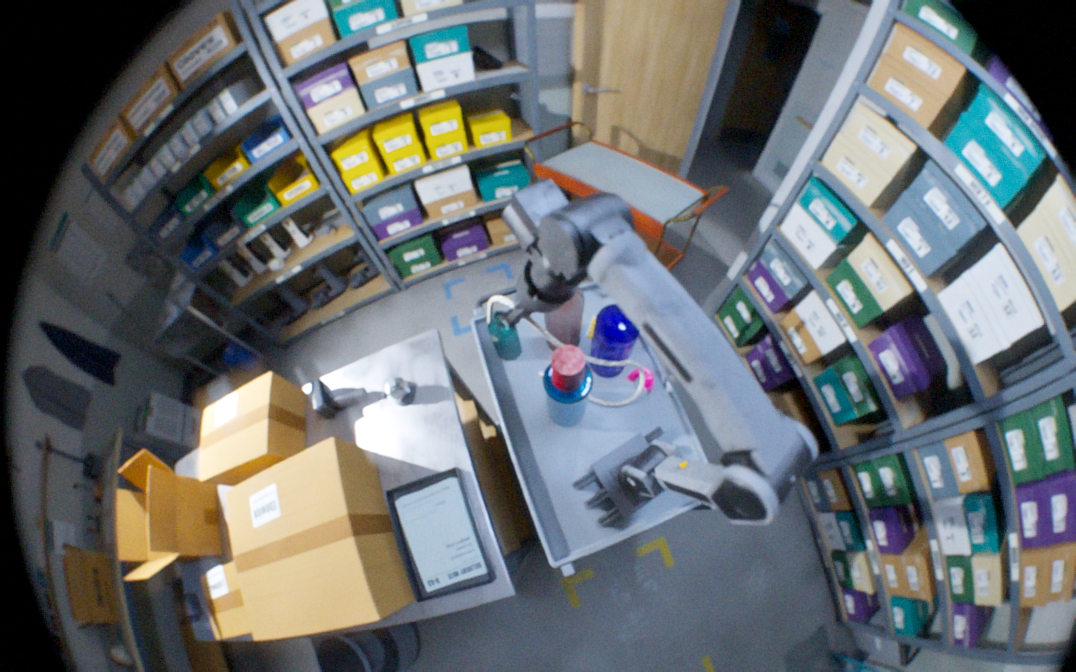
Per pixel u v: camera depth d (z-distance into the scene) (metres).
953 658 0.455
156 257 0.747
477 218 1.819
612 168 1.208
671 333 0.216
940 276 0.531
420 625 1.230
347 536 0.436
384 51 0.578
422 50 0.639
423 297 1.844
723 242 2.056
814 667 1.087
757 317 1.404
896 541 0.805
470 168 1.593
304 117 0.644
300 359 1.710
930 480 0.645
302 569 0.410
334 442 0.491
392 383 0.616
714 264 1.965
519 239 0.300
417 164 1.146
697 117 1.451
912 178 0.455
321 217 1.399
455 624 1.242
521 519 1.289
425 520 0.582
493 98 1.196
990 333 0.335
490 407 1.600
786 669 1.104
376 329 1.770
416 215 1.418
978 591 0.362
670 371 1.674
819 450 1.441
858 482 1.017
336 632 0.493
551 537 0.613
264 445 0.494
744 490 0.214
